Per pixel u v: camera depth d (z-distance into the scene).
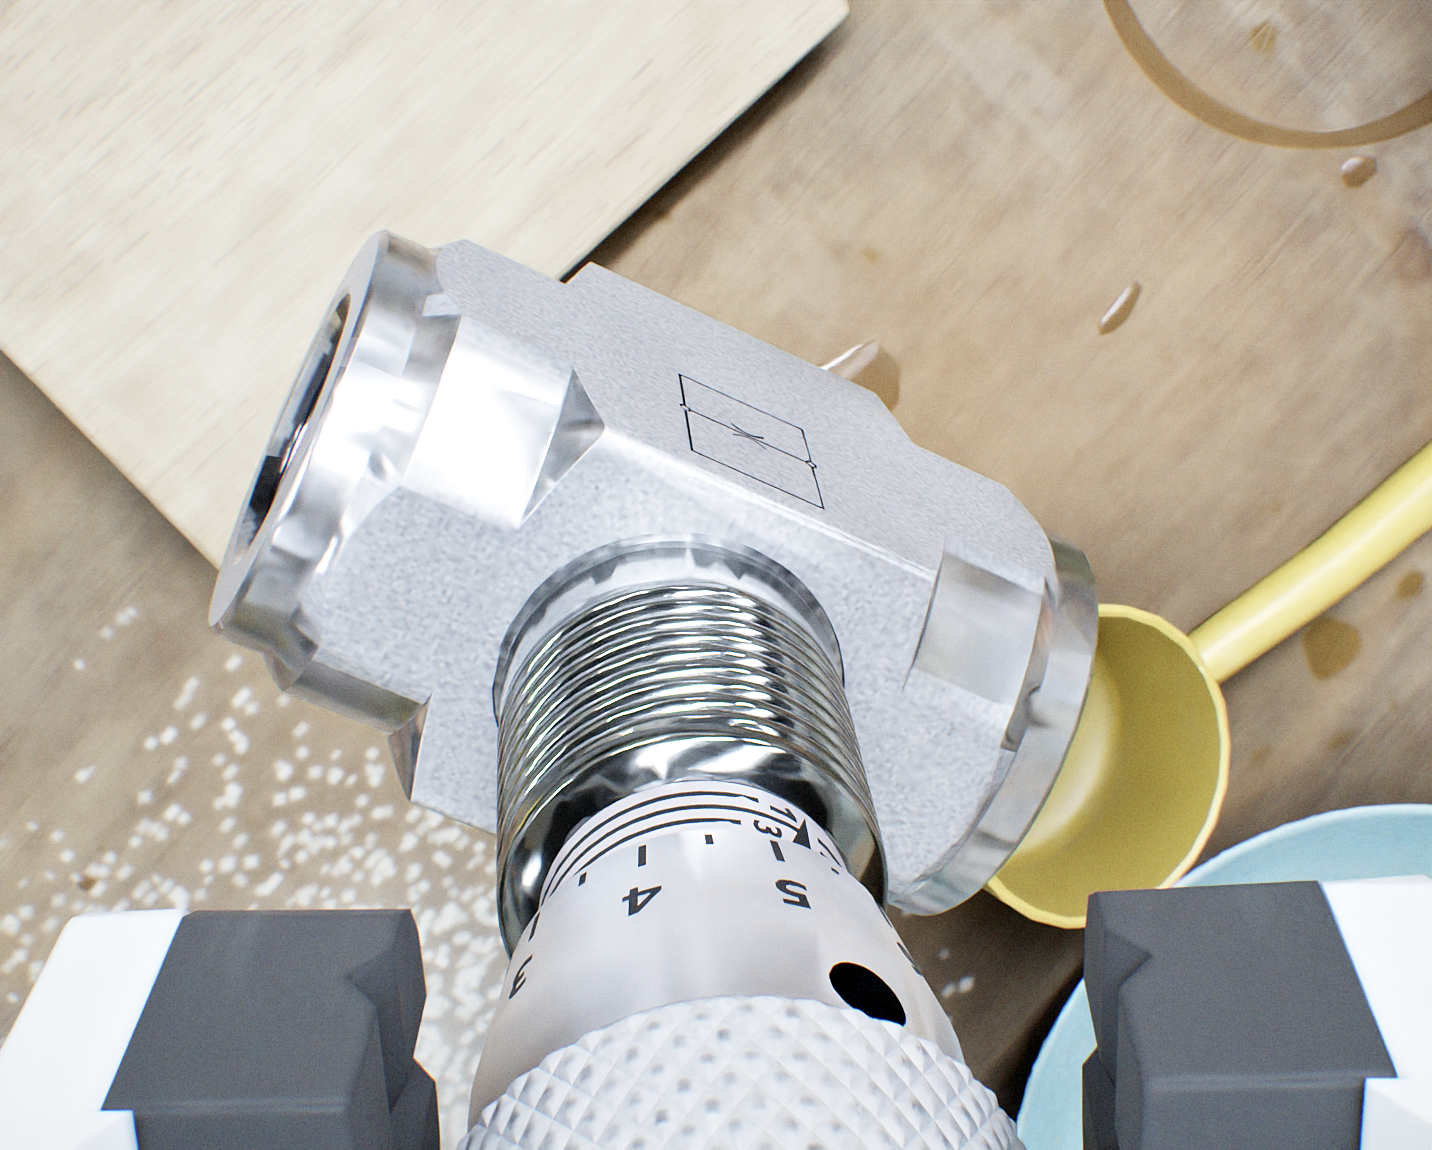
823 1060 0.097
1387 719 0.404
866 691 0.151
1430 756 0.407
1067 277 0.376
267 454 0.164
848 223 0.368
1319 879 0.399
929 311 0.373
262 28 0.331
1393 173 0.383
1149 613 0.391
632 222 0.362
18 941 0.368
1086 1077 0.110
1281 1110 0.091
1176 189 0.377
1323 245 0.383
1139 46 0.370
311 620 0.146
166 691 0.364
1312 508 0.393
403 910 0.105
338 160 0.337
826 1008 0.100
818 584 0.147
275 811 0.371
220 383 0.340
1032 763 0.155
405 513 0.143
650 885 0.112
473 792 0.151
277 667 0.152
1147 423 0.384
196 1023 0.096
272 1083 0.093
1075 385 0.381
